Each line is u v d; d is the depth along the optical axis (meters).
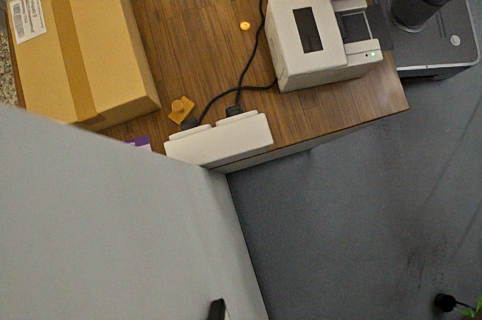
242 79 0.826
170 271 0.221
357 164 1.663
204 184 0.588
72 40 0.689
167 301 0.194
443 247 1.634
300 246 1.637
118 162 0.186
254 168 1.662
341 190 1.654
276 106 0.821
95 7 0.695
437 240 1.637
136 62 0.687
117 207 0.164
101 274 0.125
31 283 0.083
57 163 0.118
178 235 0.278
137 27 0.828
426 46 1.413
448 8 1.426
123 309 0.134
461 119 1.677
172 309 0.198
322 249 1.636
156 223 0.225
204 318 0.273
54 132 0.121
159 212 0.241
